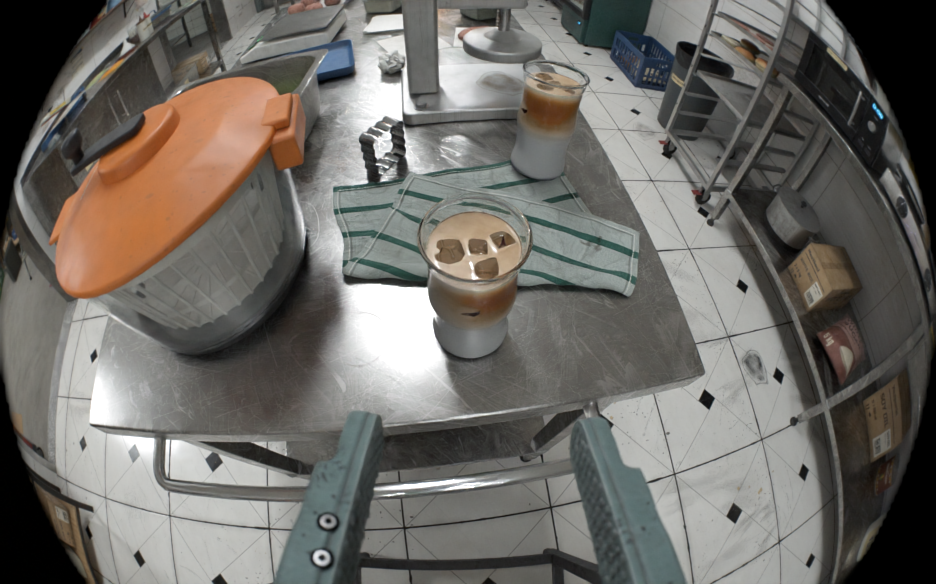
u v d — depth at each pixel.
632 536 0.081
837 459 0.835
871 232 0.977
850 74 0.534
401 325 0.377
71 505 0.709
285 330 0.371
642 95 2.269
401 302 0.390
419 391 0.344
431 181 0.474
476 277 0.256
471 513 1.047
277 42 0.681
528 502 1.064
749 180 1.856
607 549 0.087
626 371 0.355
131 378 0.332
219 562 0.897
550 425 0.758
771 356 1.300
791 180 1.502
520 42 0.490
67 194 0.946
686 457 1.117
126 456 1.028
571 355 0.363
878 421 0.788
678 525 1.001
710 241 1.599
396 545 0.991
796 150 1.402
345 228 0.436
